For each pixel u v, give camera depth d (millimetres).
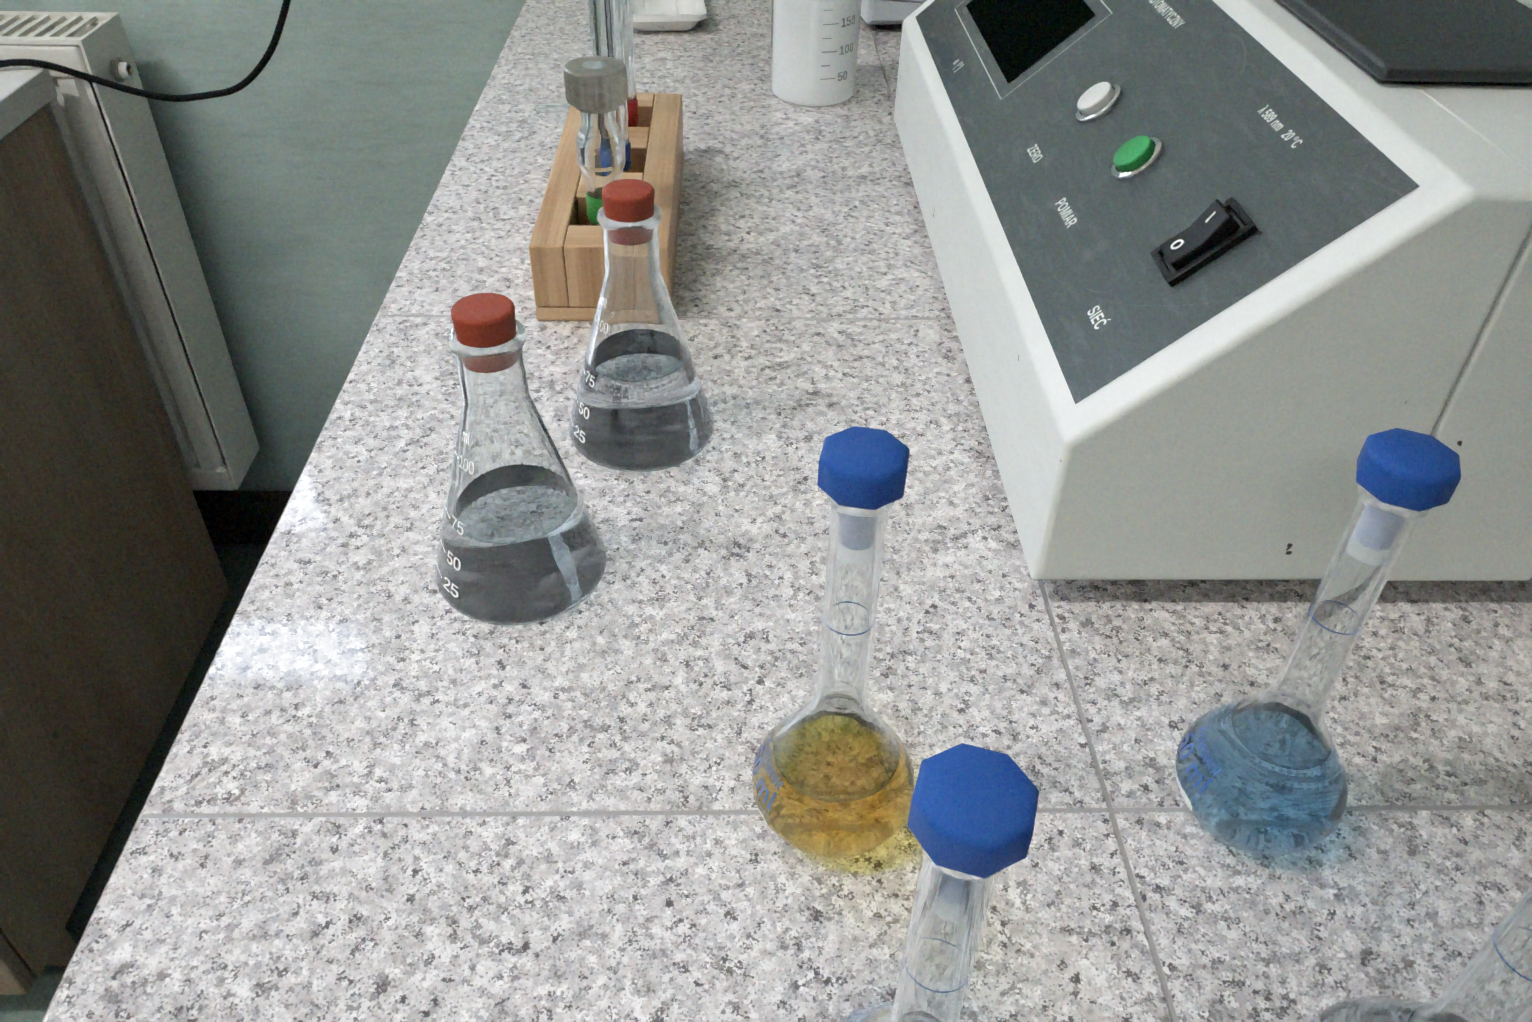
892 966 313
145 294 1315
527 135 763
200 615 1483
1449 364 360
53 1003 300
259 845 339
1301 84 406
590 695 386
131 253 1282
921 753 370
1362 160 361
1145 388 367
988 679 396
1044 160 498
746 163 735
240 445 1506
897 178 721
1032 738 376
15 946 1100
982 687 393
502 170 718
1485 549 411
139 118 1246
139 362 1328
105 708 1257
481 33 1261
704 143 759
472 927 320
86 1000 301
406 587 425
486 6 1243
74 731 1197
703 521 458
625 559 439
